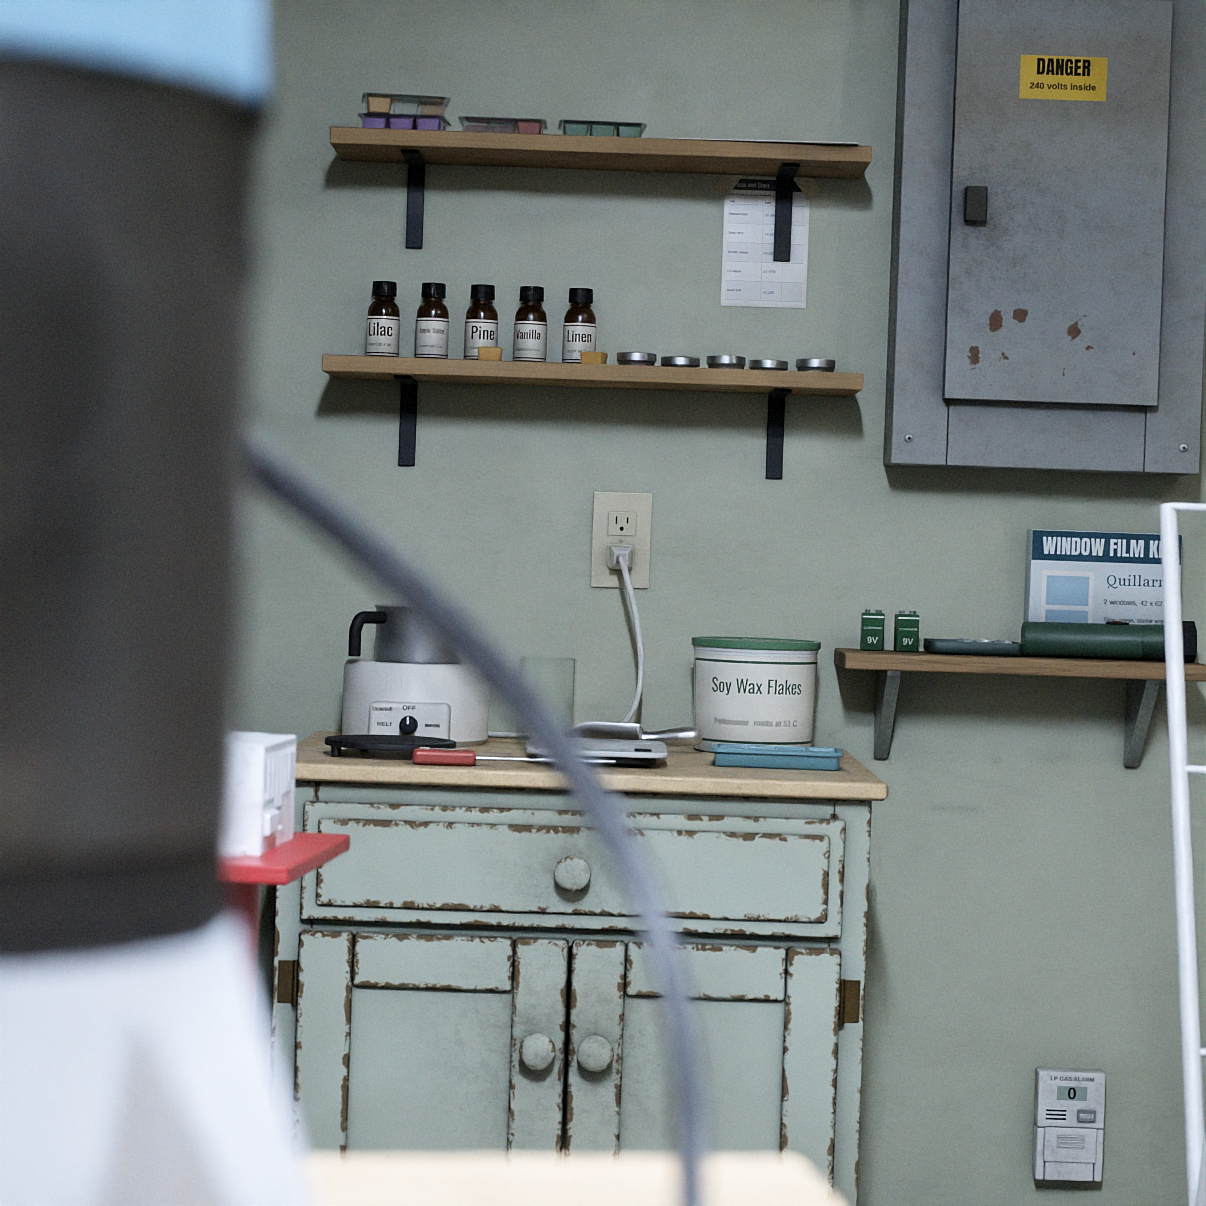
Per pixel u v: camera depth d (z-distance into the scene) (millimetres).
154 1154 328
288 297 3314
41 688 318
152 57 324
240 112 343
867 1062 3331
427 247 3313
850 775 2911
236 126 342
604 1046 2804
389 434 3317
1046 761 3325
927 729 3324
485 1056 2842
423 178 3306
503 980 2832
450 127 3310
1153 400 3198
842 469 3318
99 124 320
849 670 3322
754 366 3246
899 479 3318
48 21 315
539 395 3316
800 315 3315
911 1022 3330
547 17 3308
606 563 3315
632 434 3317
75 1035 320
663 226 3313
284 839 1947
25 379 315
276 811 1903
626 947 2835
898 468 3318
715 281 3314
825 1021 2833
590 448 3317
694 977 2832
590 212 3312
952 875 3327
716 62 3309
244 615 359
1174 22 3214
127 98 323
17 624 316
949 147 3217
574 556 3320
